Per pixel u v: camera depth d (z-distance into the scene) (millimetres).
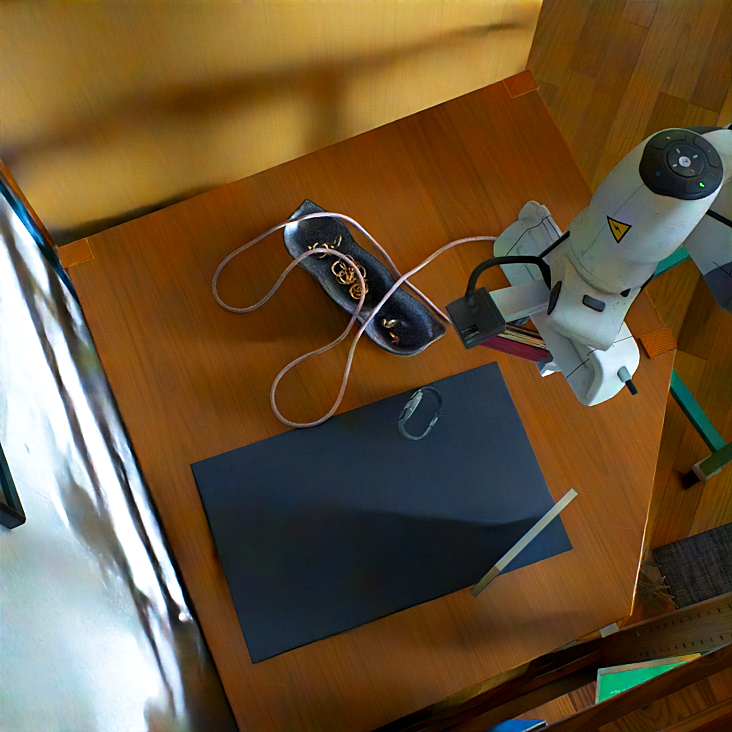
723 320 2316
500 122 1631
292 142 1901
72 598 1080
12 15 1409
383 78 1785
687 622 1171
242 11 1526
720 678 898
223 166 1916
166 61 1588
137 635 1362
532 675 1988
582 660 1589
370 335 1495
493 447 1486
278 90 1737
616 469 1479
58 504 1201
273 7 1536
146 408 1502
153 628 1511
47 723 821
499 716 1676
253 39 1593
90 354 2105
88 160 1782
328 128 1889
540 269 1056
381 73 1770
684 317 2318
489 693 1979
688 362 2289
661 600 2147
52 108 1622
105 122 1692
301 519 1456
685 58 2500
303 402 1505
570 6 2539
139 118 1707
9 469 959
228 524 1454
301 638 1412
